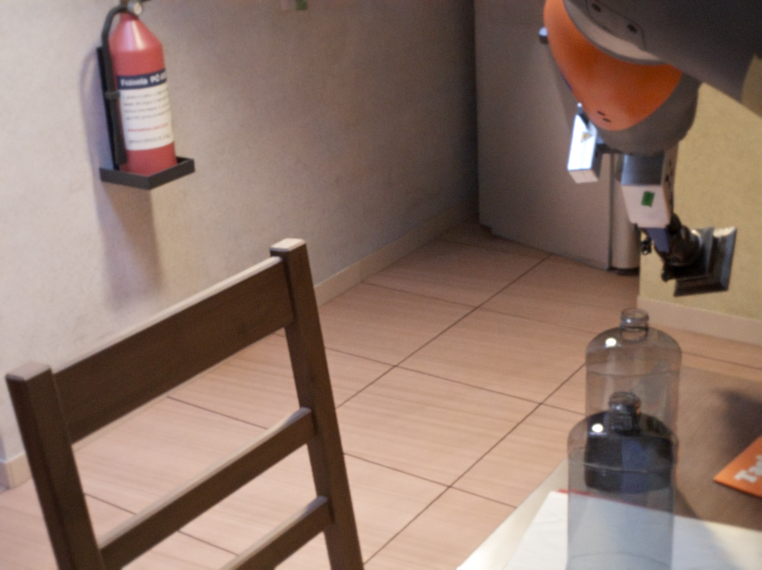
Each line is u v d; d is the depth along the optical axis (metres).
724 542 1.066
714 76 0.585
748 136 2.948
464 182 4.124
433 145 3.910
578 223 3.648
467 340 3.250
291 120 3.266
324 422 1.404
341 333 3.338
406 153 3.782
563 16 0.966
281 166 3.266
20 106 2.496
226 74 3.013
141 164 2.656
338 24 3.365
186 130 2.929
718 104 2.965
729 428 1.256
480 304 3.475
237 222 3.153
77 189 2.669
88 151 2.676
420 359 3.157
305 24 3.241
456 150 4.040
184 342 1.226
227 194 3.099
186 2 2.848
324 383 1.399
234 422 2.892
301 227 3.391
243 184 3.146
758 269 3.056
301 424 1.383
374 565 2.322
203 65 2.937
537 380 3.009
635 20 0.591
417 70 3.749
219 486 1.282
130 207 2.817
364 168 3.601
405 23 3.645
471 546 2.363
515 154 3.773
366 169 3.611
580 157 1.153
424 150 3.869
